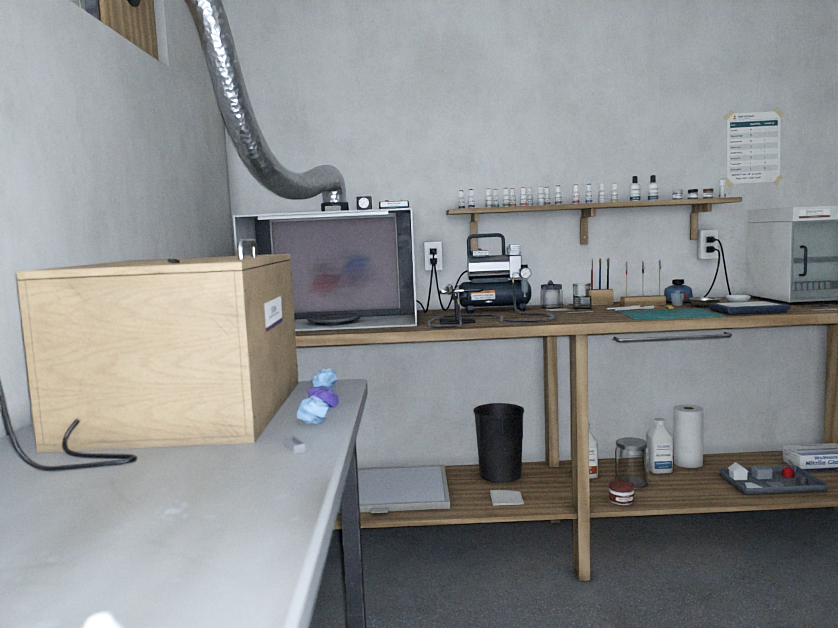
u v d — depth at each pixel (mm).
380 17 2616
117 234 1637
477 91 2653
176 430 1040
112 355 1025
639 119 2674
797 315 2167
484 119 2666
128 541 716
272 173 2122
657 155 2691
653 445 2599
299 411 1124
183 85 2178
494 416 2538
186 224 2149
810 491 2375
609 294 2650
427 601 2213
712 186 2709
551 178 2697
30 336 1020
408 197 2699
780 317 2167
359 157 2678
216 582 622
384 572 2414
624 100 2664
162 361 1027
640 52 2643
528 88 2654
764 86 2665
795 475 2526
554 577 2330
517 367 2787
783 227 2410
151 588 616
